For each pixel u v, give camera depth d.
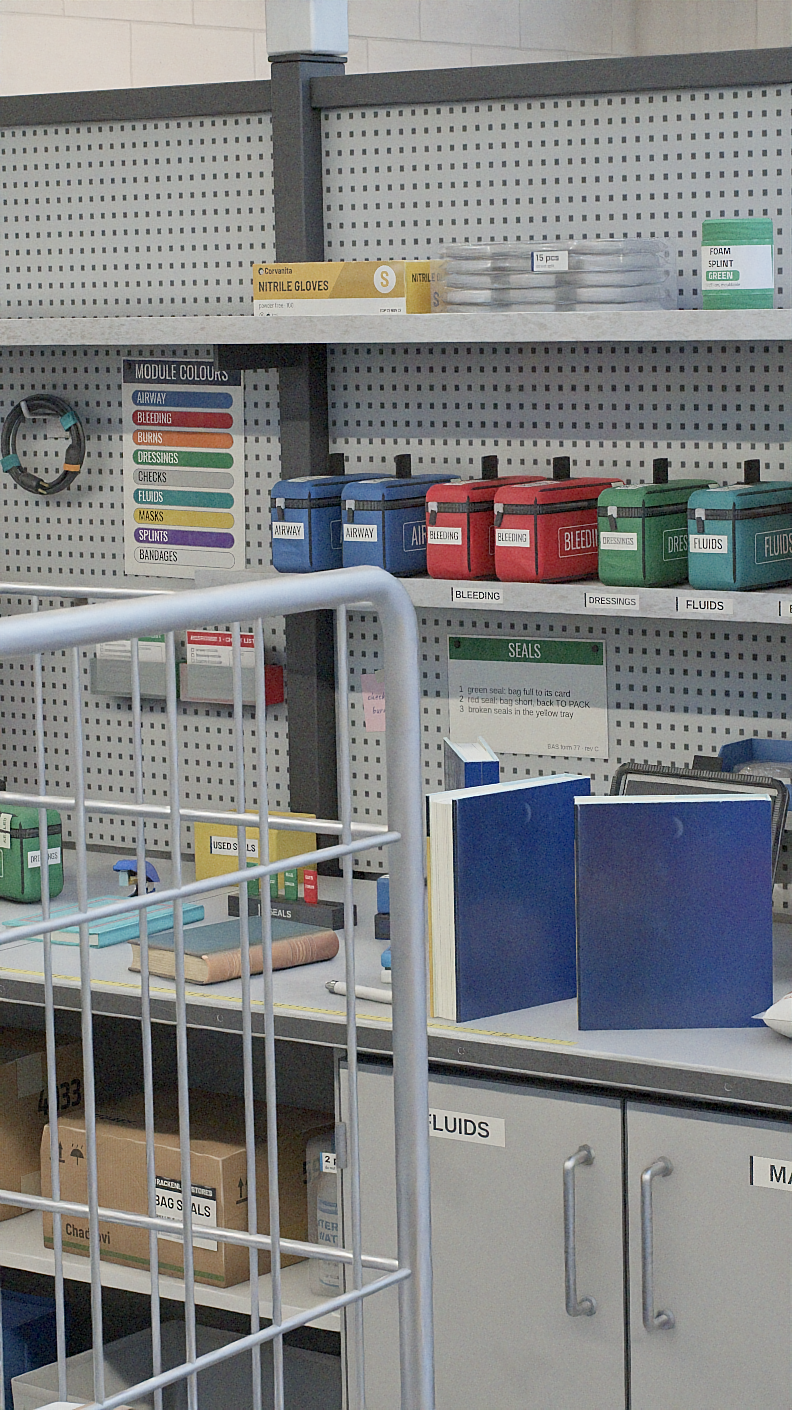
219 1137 4.104
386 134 4.445
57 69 7.549
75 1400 4.130
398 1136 2.350
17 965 4.031
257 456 4.626
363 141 4.467
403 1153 2.348
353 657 4.571
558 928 3.758
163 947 3.935
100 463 4.786
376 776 4.572
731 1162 3.488
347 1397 3.810
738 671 4.234
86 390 4.785
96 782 4.857
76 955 4.083
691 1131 3.511
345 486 4.293
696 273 4.204
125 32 7.727
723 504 3.976
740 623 4.225
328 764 4.594
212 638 4.655
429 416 4.457
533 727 4.415
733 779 3.917
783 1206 3.458
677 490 4.106
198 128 4.620
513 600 4.141
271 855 4.476
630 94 4.229
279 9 4.482
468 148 4.375
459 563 4.197
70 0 7.572
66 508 4.831
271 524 4.364
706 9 9.329
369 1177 3.758
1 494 4.898
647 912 3.604
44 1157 4.206
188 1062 4.745
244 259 4.601
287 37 4.480
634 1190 3.560
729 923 3.604
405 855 2.321
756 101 4.130
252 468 4.633
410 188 4.433
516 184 4.340
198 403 4.670
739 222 3.953
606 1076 3.521
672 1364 3.557
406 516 4.297
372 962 4.003
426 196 4.420
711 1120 3.496
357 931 4.192
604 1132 3.573
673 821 3.591
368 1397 3.794
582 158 4.279
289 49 4.480
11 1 7.418
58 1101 4.426
